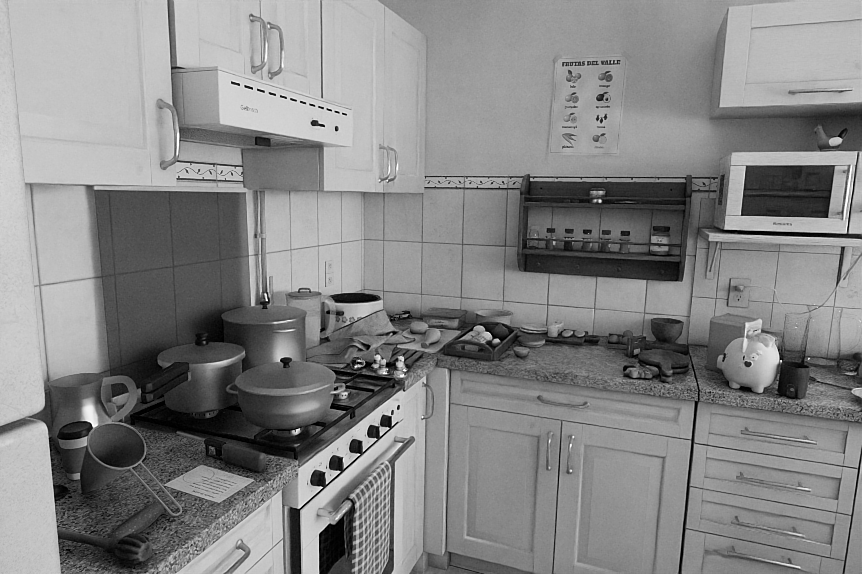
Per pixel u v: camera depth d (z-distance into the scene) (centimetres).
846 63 178.8
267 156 191.7
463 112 257.6
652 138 231.1
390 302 284.3
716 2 216.4
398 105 234.9
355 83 200.1
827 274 215.1
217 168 184.8
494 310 261.2
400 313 274.6
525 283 258.2
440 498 219.6
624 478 196.6
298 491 130.2
